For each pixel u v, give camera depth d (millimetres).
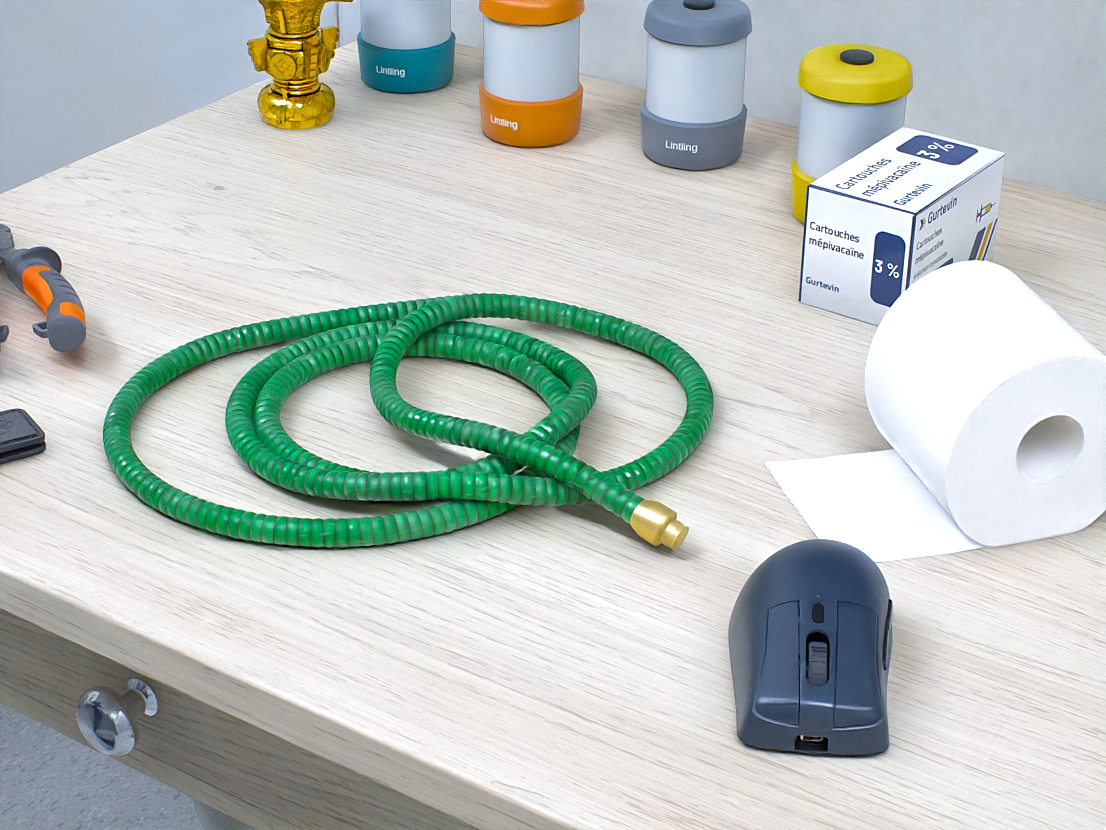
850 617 875
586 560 978
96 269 1237
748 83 1457
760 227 1299
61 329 1115
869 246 1168
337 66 1532
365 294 1213
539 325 1182
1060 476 984
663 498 1025
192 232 1283
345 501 1019
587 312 1163
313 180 1353
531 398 1110
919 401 986
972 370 963
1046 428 1006
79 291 1211
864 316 1188
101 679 1023
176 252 1258
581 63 1529
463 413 1095
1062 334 972
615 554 982
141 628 927
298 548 983
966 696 892
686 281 1233
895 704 886
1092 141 1333
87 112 1841
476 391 1115
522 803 830
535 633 927
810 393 1118
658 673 903
